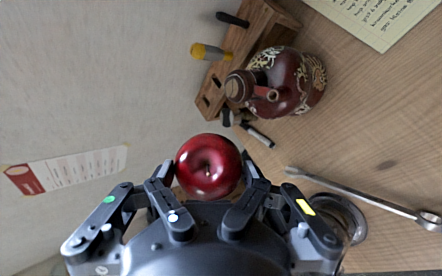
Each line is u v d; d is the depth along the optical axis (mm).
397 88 291
